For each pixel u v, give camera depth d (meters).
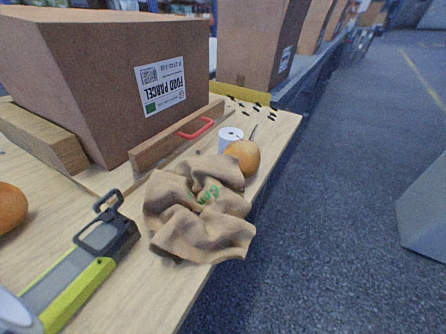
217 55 0.942
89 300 0.249
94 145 0.365
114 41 0.322
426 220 1.043
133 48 0.353
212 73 1.082
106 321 0.234
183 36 0.445
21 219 0.312
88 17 0.337
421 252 1.109
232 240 0.314
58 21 0.258
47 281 0.231
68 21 0.268
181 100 0.521
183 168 0.384
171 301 0.250
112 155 0.398
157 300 0.251
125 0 1.923
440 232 0.992
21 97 0.422
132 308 0.244
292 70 1.307
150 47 0.382
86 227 0.271
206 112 0.531
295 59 1.580
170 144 0.445
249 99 0.821
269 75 0.868
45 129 0.372
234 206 0.337
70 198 0.372
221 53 0.926
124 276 0.271
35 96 0.378
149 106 0.433
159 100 0.453
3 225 0.289
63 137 0.354
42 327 0.191
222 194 0.327
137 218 0.343
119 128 0.388
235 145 0.392
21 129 0.372
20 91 0.404
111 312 0.240
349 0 2.313
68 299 0.222
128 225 0.276
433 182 1.106
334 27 2.367
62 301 0.219
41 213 0.345
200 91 0.582
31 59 0.299
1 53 0.343
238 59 0.900
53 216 0.341
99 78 0.322
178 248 0.271
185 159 0.377
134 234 0.290
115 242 0.268
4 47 0.324
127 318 0.236
